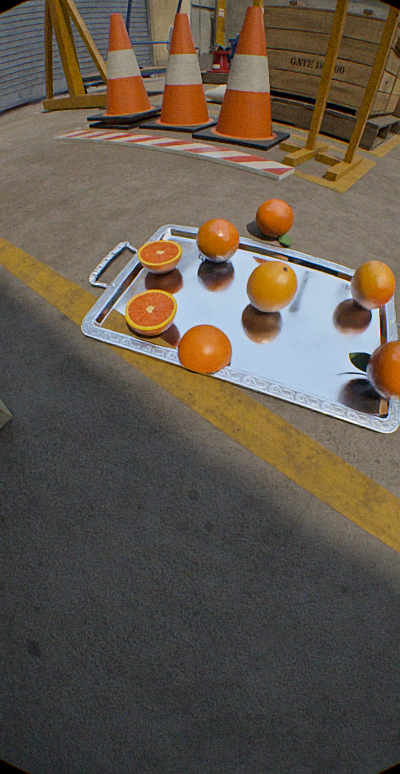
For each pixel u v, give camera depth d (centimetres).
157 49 280.0
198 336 32.7
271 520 27.3
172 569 24.9
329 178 69.5
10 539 25.3
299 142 91.8
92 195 62.5
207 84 227.2
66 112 154.1
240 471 29.8
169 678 19.4
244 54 59.8
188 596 23.6
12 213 61.0
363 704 16.9
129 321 35.1
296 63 82.5
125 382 35.1
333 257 48.9
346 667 19.2
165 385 34.8
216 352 32.7
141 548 25.8
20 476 28.9
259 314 40.7
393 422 31.1
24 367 36.2
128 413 33.1
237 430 32.0
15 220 58.6
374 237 54.1
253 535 26.5
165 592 23.7
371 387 34.9
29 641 20.1
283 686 18.8
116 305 41.6
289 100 98.3
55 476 29.1
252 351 37.4
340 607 22.5
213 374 34.2
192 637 21.5
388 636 20.4
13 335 39.2
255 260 47.2
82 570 24.4
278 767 14.0
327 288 44.1
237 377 34.0
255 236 51.3
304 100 103.2
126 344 36.4
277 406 33.6
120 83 87.5
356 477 29.1
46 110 167.9
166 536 26.5
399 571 23.7
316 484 28.9
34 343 38.3
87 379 35.3
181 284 43.8
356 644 20.4
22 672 18.3
